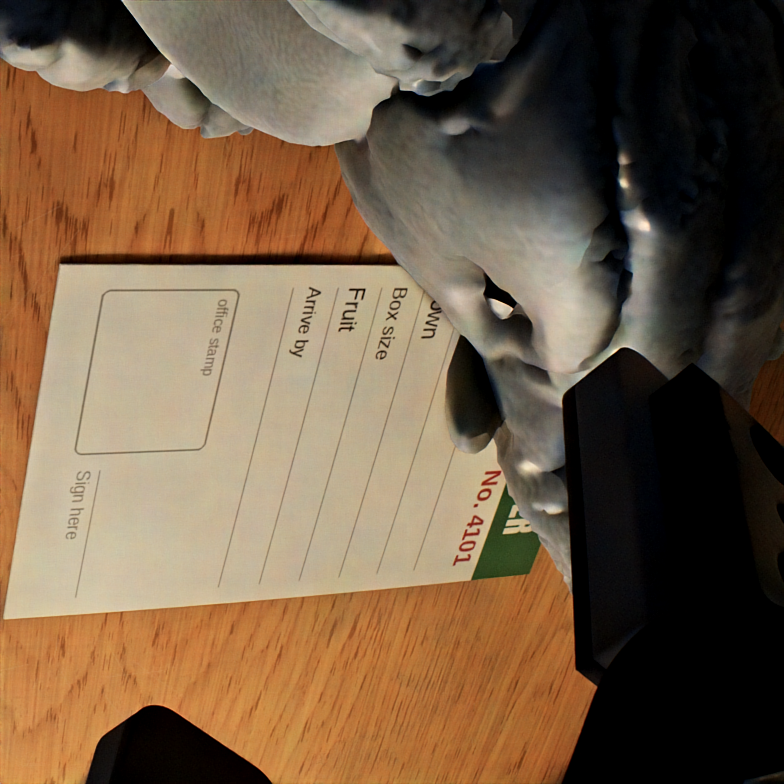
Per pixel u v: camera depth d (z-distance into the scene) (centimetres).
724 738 8.5
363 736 61.5
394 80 25.1
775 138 22.6
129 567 52.8
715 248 23.1
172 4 29.6
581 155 22.6
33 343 47.2
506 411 28.0
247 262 47.7
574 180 22.8
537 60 22.7
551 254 23.8
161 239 46.5
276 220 47.2
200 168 45.6
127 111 43.9
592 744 9.3
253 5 26.9
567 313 24.6
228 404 50.3
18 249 45.3
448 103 24.2
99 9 35.4
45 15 35.3
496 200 24.0
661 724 8.9
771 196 22.8
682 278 23.3
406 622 58.5
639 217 22.8
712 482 10.9
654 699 8.9
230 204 46.5
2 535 50.7
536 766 66.5
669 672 8.9
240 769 16.7
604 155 22.6
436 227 25.8
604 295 23.8
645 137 22.4
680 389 12.1
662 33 22.4
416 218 26.3
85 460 49.9
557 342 25.4
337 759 61.9
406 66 23.2
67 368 47.8
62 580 52.3
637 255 23.3
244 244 47.4
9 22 35.5
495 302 26.1
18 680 54.4
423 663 60.1
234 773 16.6
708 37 22.5
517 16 22.6
